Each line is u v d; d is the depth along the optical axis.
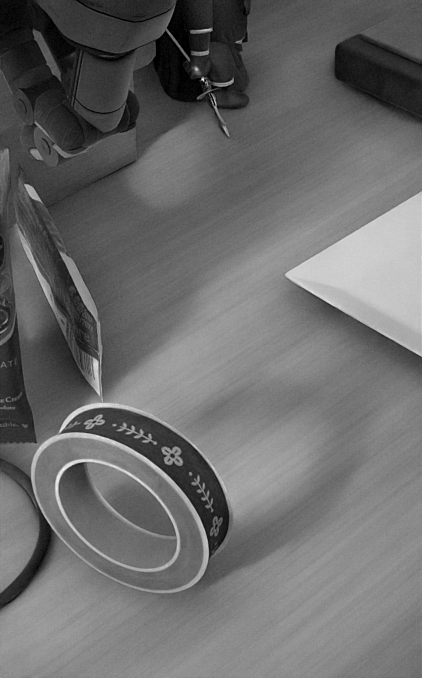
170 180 1.115
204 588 0.806
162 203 1.092
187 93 1.200
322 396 0.925
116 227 1.069
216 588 0.805
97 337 0.894
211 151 1.146
